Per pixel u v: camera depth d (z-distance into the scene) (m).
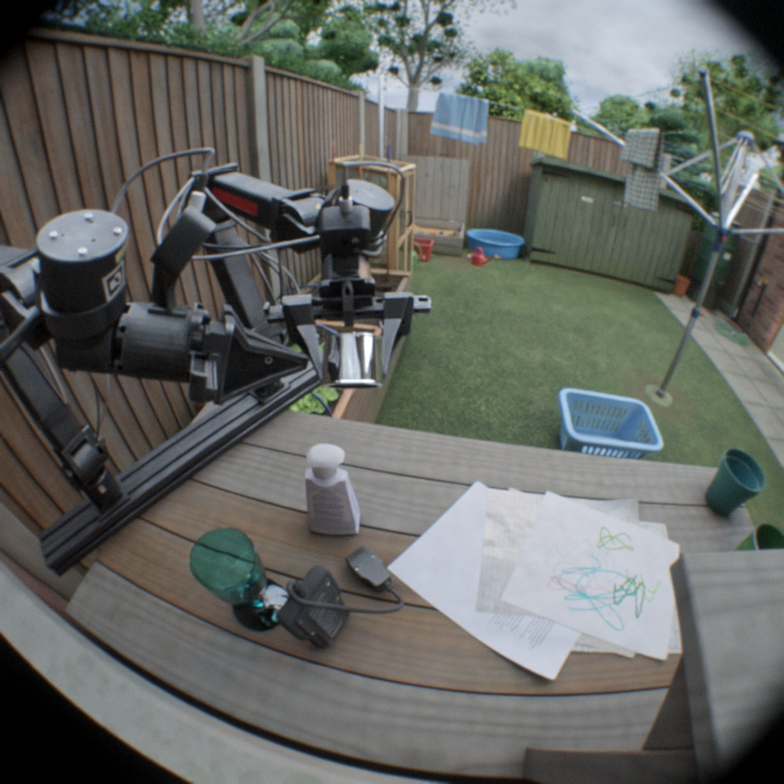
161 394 1.239
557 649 0.362
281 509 0.551
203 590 0.429
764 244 2.615
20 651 0.124
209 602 0.415
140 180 0.892
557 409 2.021
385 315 0.348
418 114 3.944
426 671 0.359
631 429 1.732
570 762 0.178
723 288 3.591
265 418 0.694
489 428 1.906
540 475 0.603
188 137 1.025
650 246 3.462
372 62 7.656
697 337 2.882
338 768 0.128
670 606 0.375
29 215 0.551
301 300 0.339
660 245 3.406
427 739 0.287
